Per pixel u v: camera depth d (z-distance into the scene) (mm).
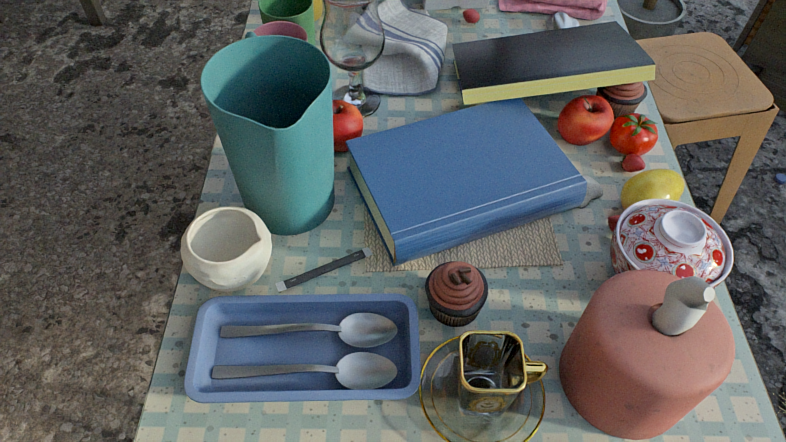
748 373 595
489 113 742
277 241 684
